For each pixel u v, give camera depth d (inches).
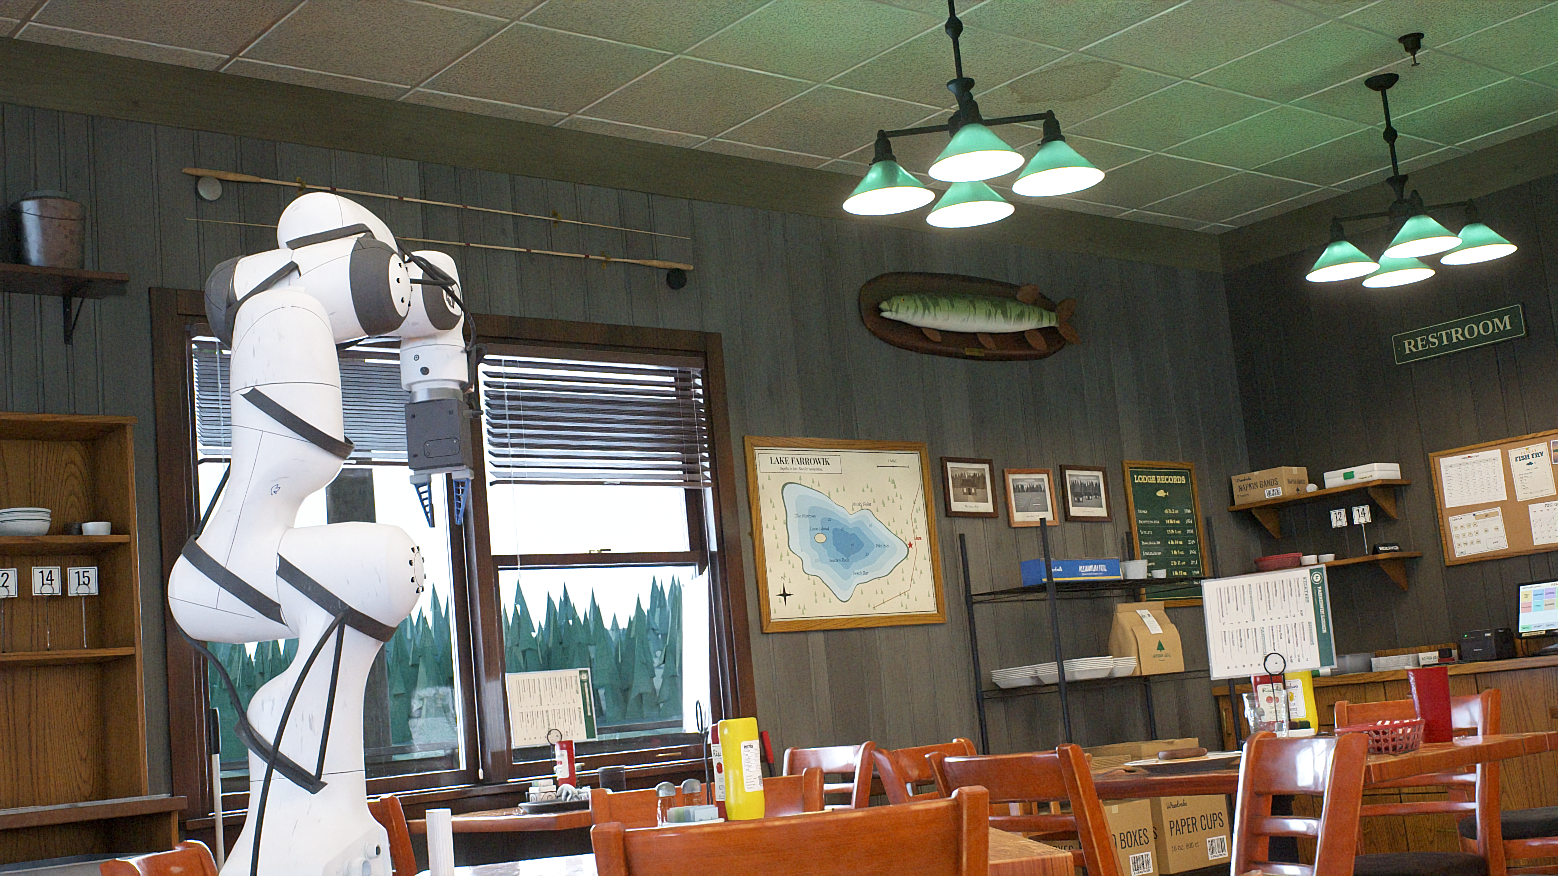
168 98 212.89
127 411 203.20
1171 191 312.53
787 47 228.05
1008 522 293.54
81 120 205.91
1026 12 224.15
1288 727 155.55
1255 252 339.27
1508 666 276.90
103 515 196.30
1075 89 254.71
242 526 69.93
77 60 206.58
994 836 98.52
